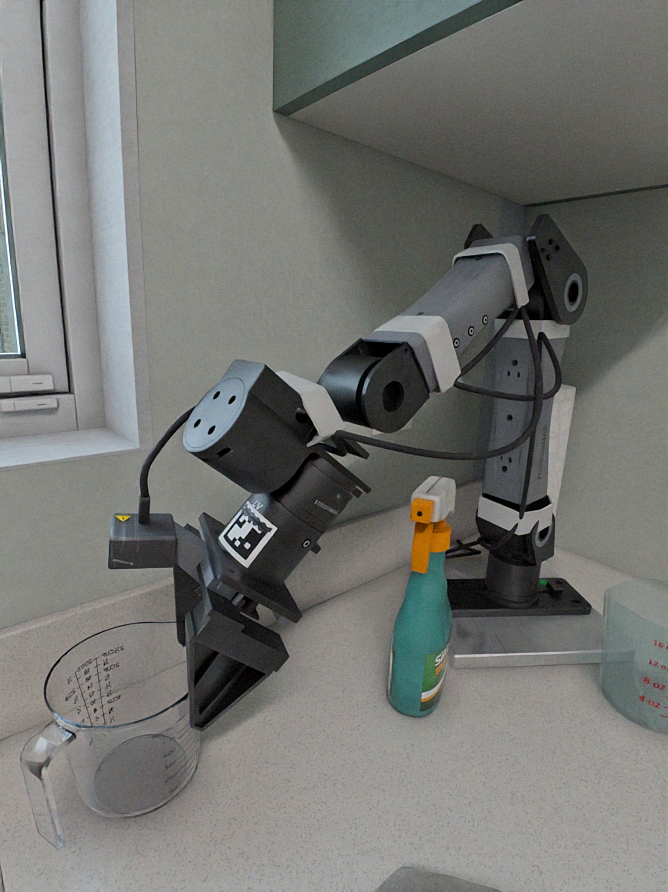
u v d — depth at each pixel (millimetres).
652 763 395
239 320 477
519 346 495
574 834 336
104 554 438
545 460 533
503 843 329
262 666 311
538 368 394
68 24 413
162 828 332
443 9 299
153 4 365
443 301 400
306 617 592
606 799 363
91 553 430
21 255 441
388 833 335
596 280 705
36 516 393
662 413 663
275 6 423
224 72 413
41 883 291
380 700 462
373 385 346
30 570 398
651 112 409
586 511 765
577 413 755
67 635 415
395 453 680
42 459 392
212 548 334
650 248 645
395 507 692
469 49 332
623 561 731
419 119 455
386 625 581
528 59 340
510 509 532
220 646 295
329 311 549
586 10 281
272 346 509
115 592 453
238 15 409
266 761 391
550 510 542
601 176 591
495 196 706
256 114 441
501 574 580
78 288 469
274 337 508
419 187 600
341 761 394
